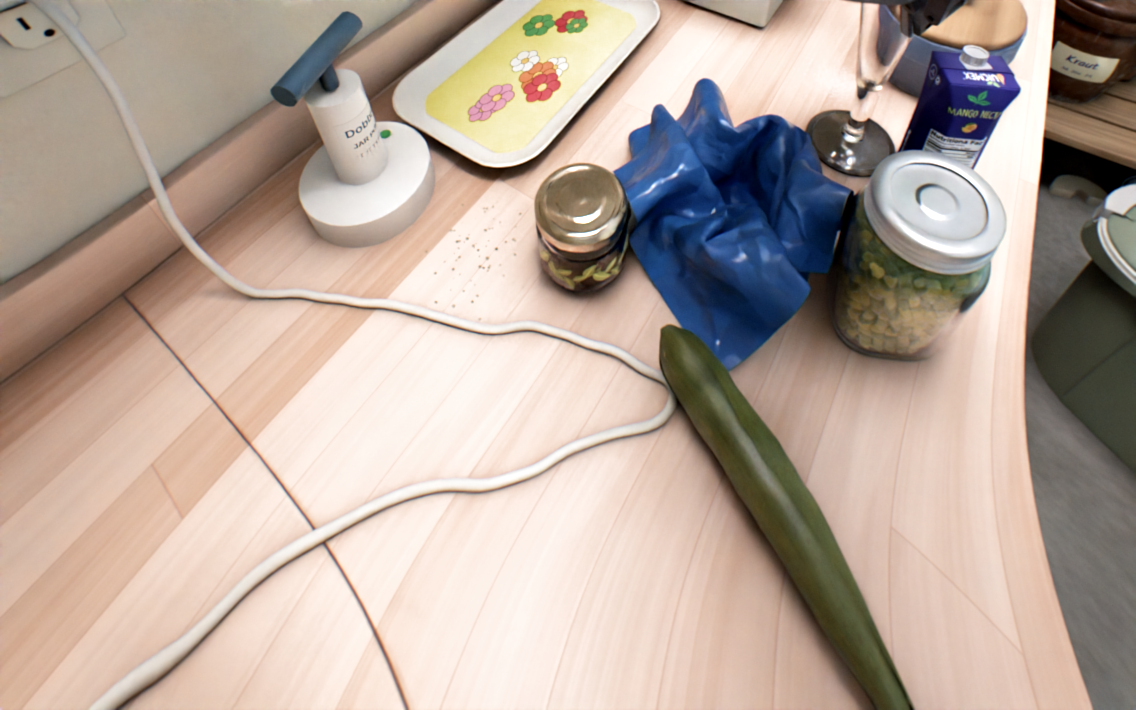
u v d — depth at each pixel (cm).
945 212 34.2
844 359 39.8
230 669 31.2
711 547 32.4
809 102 58.5
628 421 37.4
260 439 37.0
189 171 46.5
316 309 43.6
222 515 34.6
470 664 30.1
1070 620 96.9
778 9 70.3
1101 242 97.9
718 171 47.5
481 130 56.3
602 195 42.4
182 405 38.7
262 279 45.5
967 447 35.8
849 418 37.0
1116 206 100.6
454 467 35.6
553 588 31.4
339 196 47.4
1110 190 149.3
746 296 39.0
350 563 32.6
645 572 31.7
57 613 33.7
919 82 57.2
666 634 30.3
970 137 39.5
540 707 29.3
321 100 43.2
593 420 37.5
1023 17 54.5
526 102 59.0
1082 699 30.9
